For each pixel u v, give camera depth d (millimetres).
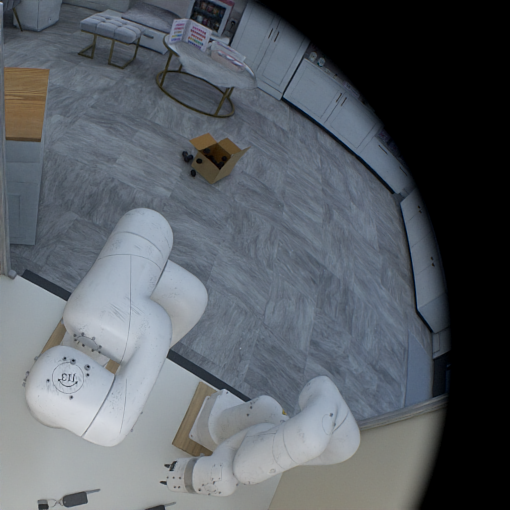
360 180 2593
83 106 2438
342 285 2097
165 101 2548
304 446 432
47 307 1020
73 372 363
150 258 415
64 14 3139
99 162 2242
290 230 2198
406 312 2104
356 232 2301
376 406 1826
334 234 2249
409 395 1858
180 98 2590
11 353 979
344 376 1881
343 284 2101
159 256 424
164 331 390
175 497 882
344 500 573
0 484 880
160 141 2357
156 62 2800
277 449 478
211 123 2504
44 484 885
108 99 2491
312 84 2342
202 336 1907
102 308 391
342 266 2154
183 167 2285
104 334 396
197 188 2231
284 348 1913
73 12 3183
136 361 377
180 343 1890
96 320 393
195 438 911
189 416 933
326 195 2393
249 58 2614
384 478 472
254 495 883
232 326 1935
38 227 2058
